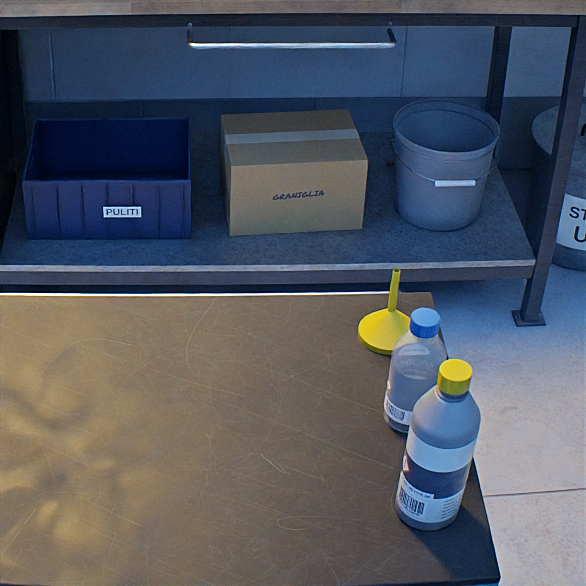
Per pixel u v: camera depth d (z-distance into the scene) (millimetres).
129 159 2992
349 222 2737
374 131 3269
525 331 2660
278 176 2669
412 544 1064
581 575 1994
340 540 1078
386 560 1049
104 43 3189
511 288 2812
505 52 2958
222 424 1237
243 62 3188
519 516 2153
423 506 1058
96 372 1324
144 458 1198
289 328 1374
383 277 2643
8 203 3291
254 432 1223
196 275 2674
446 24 2305
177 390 1290
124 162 2998
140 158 2988
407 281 2645
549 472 2249
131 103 3279
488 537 1059
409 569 1036
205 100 3257
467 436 1008
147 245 2740
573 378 2496
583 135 2805
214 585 1041
